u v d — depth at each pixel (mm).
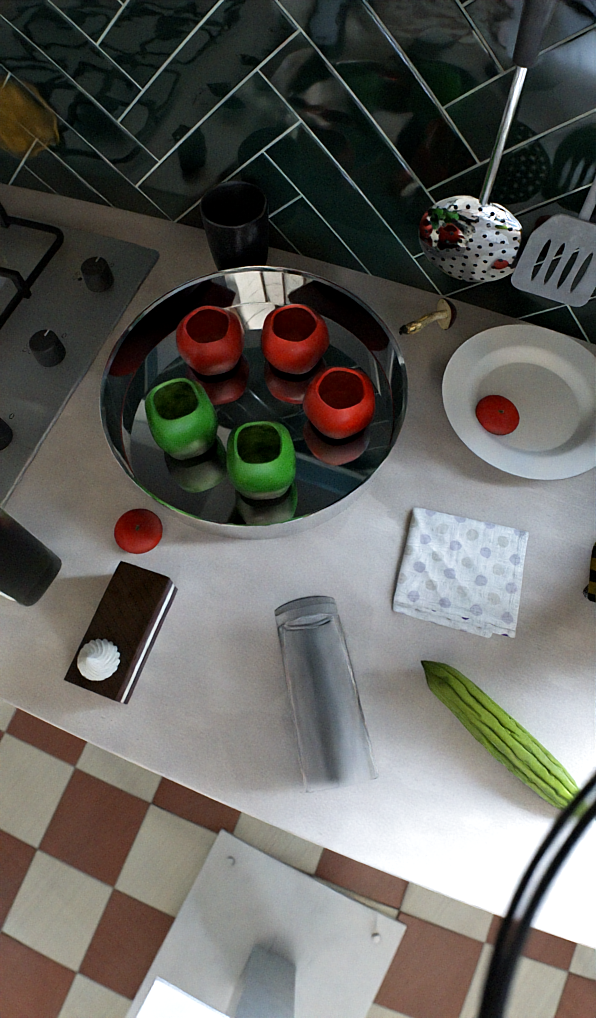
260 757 533
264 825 1321
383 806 515
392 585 587
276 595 586
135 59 564
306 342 627
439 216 538
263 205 650
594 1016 1149
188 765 531
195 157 658
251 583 591
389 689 551
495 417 635
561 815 208
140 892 1274
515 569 587
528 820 507
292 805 517
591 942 468
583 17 390
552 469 608
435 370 676
